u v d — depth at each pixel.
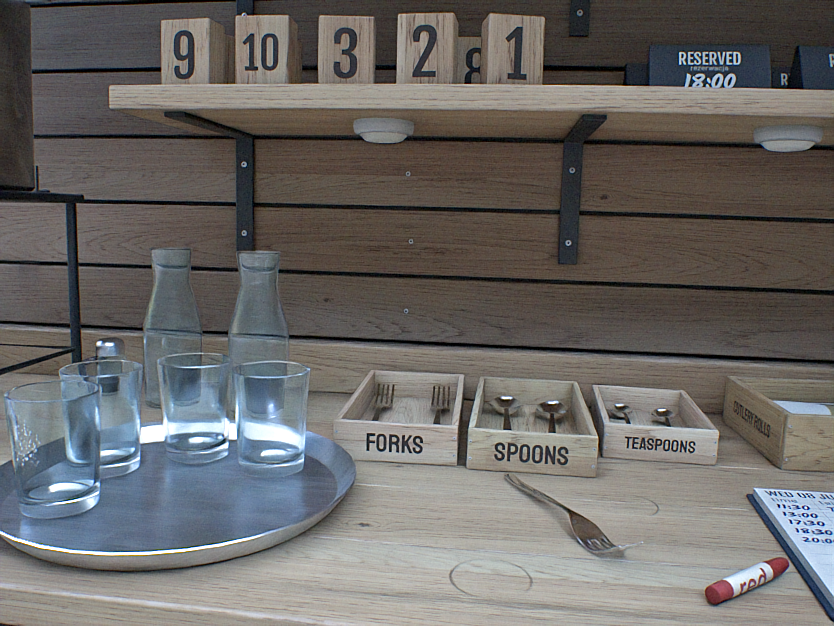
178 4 1.011
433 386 0.936
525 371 0.958
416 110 0.751
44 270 1.095
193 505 0.590
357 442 0.720
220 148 1.032
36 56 1.049
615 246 0.982
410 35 0.777
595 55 0.950
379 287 1.031
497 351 0.967
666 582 0.490
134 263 1.074
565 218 0.977
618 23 0.941
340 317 1.045
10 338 1.049
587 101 0.721
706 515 0.605
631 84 0.876
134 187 1.057
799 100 0.695
